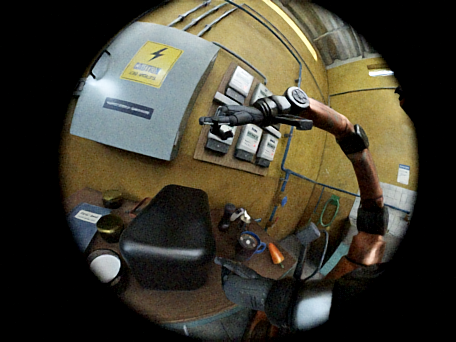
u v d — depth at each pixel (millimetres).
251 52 440
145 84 176
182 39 169
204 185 491
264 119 168
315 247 1088
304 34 736
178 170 411
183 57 203
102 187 217
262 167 659
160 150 252
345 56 742
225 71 407
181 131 330
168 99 228
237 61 419
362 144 166
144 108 198
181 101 250
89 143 155
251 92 498
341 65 953
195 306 77
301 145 931
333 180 1207
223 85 411
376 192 133
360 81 707
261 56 483
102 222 104
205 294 114
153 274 76
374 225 112
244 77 402
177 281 96
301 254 73
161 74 191
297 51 638
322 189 1295
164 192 252
